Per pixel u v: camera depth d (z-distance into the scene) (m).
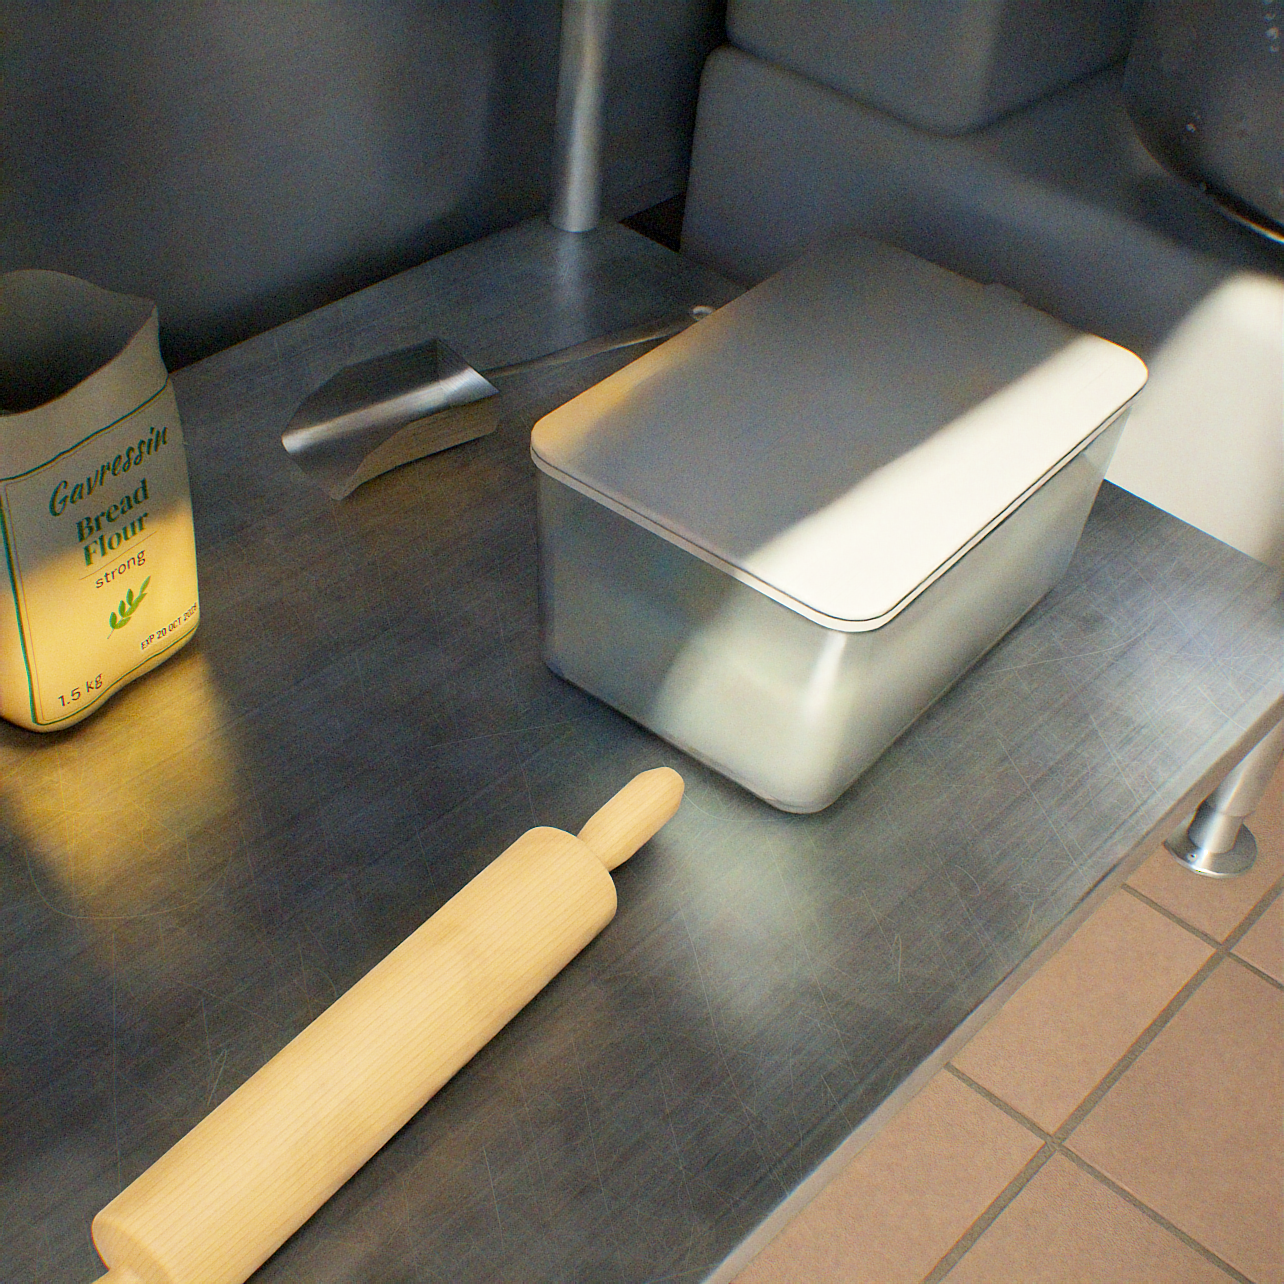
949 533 0.859
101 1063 0.771
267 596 1.004
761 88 1.396
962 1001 0.839
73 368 0.907
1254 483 1.258
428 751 0.927
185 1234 0.659
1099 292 1.272
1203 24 1.133
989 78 1.308
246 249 1.184
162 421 0.867
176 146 1.097
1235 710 1.007
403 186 1.265
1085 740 0.978
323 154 1.192
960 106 1.313
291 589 1.010
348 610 1.001
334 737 0.928
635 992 0.826
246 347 1.184
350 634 0.987
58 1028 0.782
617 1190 0.749
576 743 0.941
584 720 0.954
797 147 1.394
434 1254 0.720
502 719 0.949
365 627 0.992
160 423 0.866
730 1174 0.760
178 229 1.132
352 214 1.241
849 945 0.857
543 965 0.787
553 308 1.254
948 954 0.859
